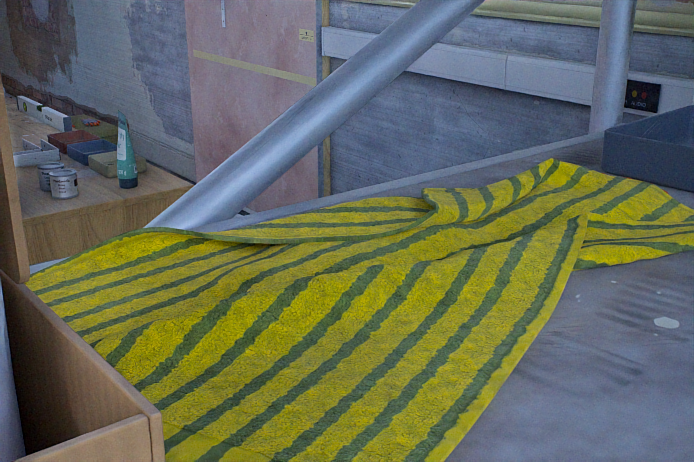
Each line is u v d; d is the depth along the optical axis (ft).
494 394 1.672
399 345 1.849
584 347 1.872
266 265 2.160
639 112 8.291
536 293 2.088
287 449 1.481
